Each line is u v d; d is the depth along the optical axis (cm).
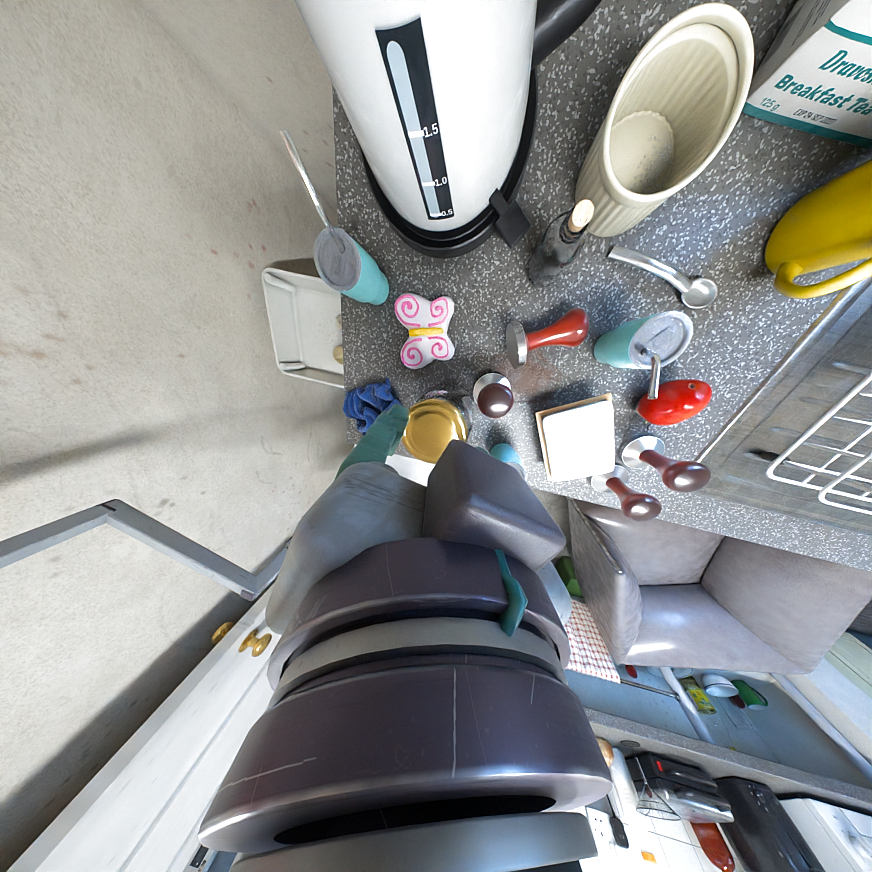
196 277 43.7
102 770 38.5
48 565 34.9
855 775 88.2
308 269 68.5
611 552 75.4
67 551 36.3
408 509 5.6
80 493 36.2
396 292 26.8
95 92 29.5
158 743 43.9
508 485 5.5
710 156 15.2
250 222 50.4
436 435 20.0
